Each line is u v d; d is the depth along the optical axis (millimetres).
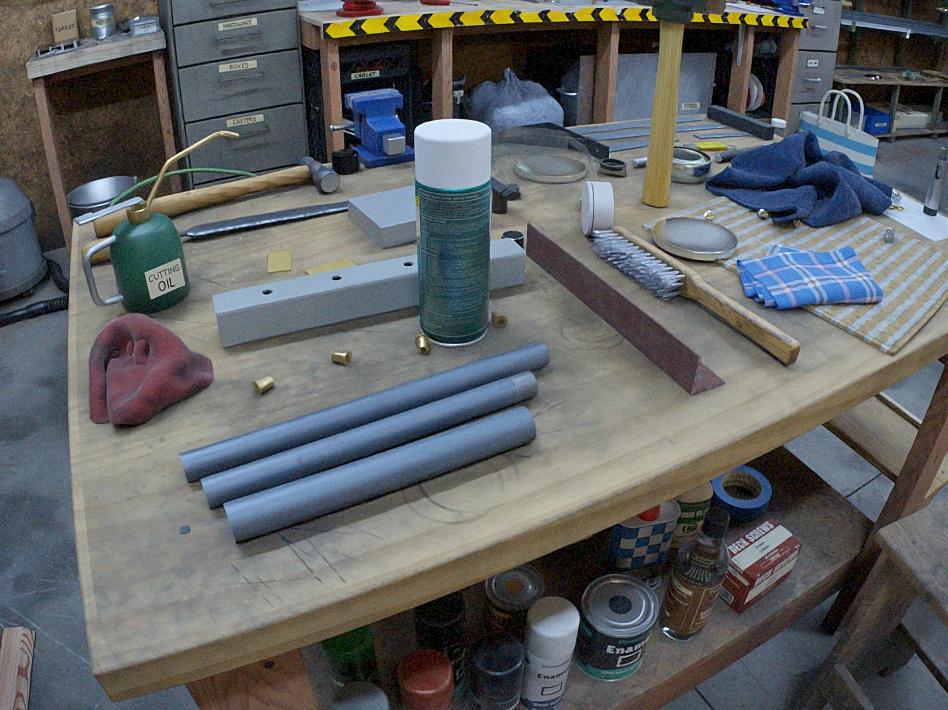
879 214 919
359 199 853
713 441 522
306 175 957
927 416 948
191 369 586
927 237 867
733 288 724
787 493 1265
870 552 1103
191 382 565
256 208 902
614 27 2540
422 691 742
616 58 2616
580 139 1078
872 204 906
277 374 594
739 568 1015
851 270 716
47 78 2115
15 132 2387
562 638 808
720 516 901
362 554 434
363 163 1032
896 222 907
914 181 3568
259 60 2235
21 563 1350
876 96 4688
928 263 787
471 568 446
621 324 642
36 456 1649
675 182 988
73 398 562
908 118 4344
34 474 1592
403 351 624
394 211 820
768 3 3186
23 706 1051
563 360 613
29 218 2287
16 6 2144
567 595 1091
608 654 916
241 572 418
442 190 548
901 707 1063
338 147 2309
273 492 442
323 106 2304
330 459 488
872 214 926
